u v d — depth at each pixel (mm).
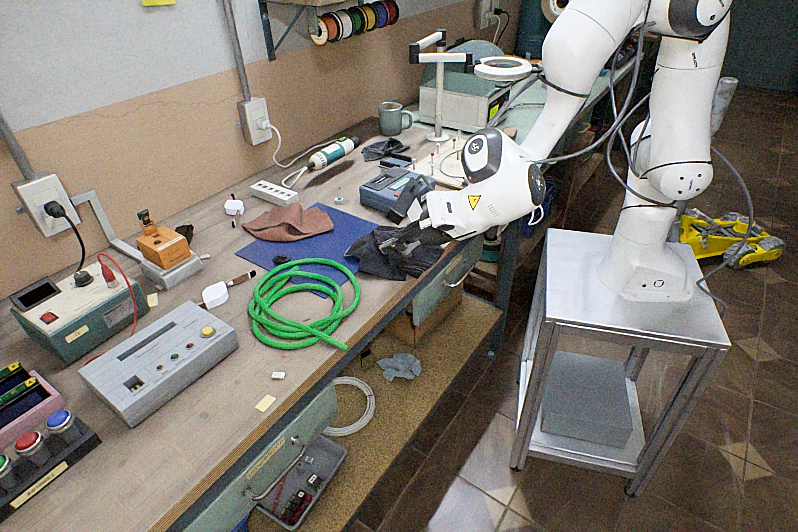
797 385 1750
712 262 2355
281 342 809
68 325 764
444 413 1682
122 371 719
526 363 1670
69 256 1019
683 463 1515
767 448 1551
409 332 1582
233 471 710
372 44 1604
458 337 1651
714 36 806
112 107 990
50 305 799
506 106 870
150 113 1060
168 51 1047
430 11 1819
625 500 1427
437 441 1596
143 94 1033
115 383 700
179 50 1066
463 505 1421
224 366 782
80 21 892
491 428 1629
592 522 1376
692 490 1445
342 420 1392
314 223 1122
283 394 734
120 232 1095
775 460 1518
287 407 739
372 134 1575
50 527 581
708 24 729
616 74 2179
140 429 689
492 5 2135
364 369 1535
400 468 1519
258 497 739
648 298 1115
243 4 1158
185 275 964
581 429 1392
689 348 1040
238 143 1285
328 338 807
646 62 3958
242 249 1047
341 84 1544
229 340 787
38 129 895
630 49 2401
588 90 814
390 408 1422
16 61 833
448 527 1372
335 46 1464
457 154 1366
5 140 846
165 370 719
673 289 1120
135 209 1106
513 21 2463
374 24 1328
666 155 906
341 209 1185
